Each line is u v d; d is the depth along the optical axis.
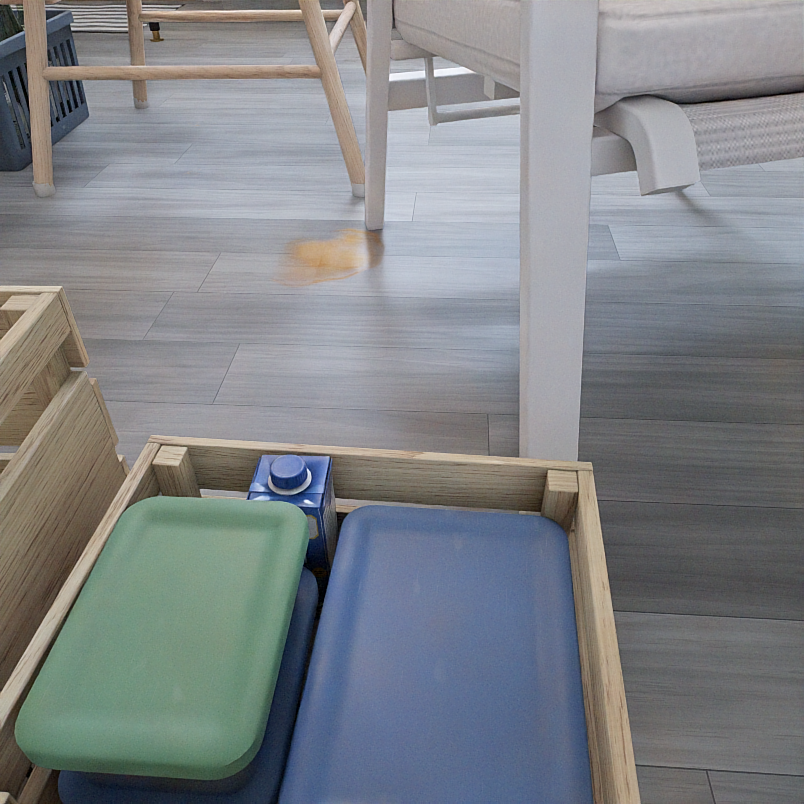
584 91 0.473
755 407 0.784
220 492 0.693
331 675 0.431
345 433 0.759
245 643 0.400
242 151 1.454
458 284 1.009
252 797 0.396
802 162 1.363
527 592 0.481
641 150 0.476
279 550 0.447
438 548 0.512
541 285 0.527
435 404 0.796
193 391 0.821
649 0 0.470
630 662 0.544
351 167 1.233
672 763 0.485
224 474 0.572
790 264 1.042
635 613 0.579
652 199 1.234
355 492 0.569
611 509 0.668
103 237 1.145
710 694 0.523
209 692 0.377
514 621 0.463
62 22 1.488
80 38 2.323
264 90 1.808
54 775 0.433
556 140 0.482
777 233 1.123
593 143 0.499
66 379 0.541
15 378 0.456
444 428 0.763
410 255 1.081
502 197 1.250
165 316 0.952
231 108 1.690
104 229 1.169
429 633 0.457
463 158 1.405
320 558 0.533
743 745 0.494
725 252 1.075
